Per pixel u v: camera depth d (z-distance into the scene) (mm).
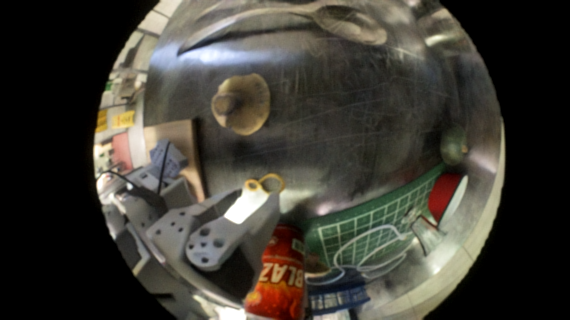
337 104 111
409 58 92
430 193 140
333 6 69
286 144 120
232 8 69
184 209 59
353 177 132
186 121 99
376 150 124
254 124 102
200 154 120
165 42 62
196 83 98
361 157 126
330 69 102
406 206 149
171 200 64
